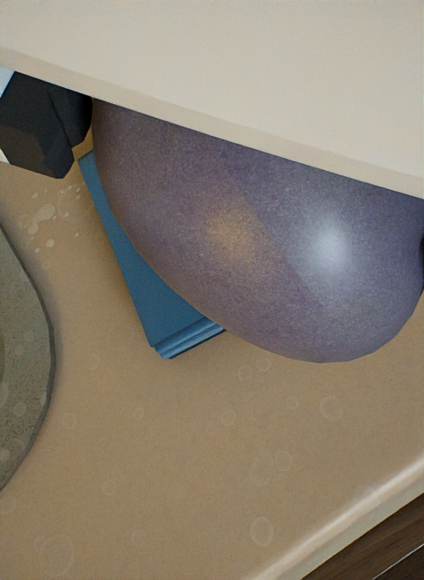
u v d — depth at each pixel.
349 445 0.211
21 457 0.243
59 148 0.119
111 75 0.066
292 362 0.225
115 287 0.257
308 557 0.218
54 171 0.119
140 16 0.057
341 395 0.216
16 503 0.241
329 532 0.206
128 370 0.244
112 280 0.259
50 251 0.273
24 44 0.067
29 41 0.066
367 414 0.212
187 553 0.216
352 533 0.761
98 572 0.223
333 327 0.106
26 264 0.274
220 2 0.052
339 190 0.097
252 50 0.056
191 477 0.223
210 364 0.234
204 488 0.221
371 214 0.099
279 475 0.214
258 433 0.221
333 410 0.215
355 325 0.106
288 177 0.096
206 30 0.056
